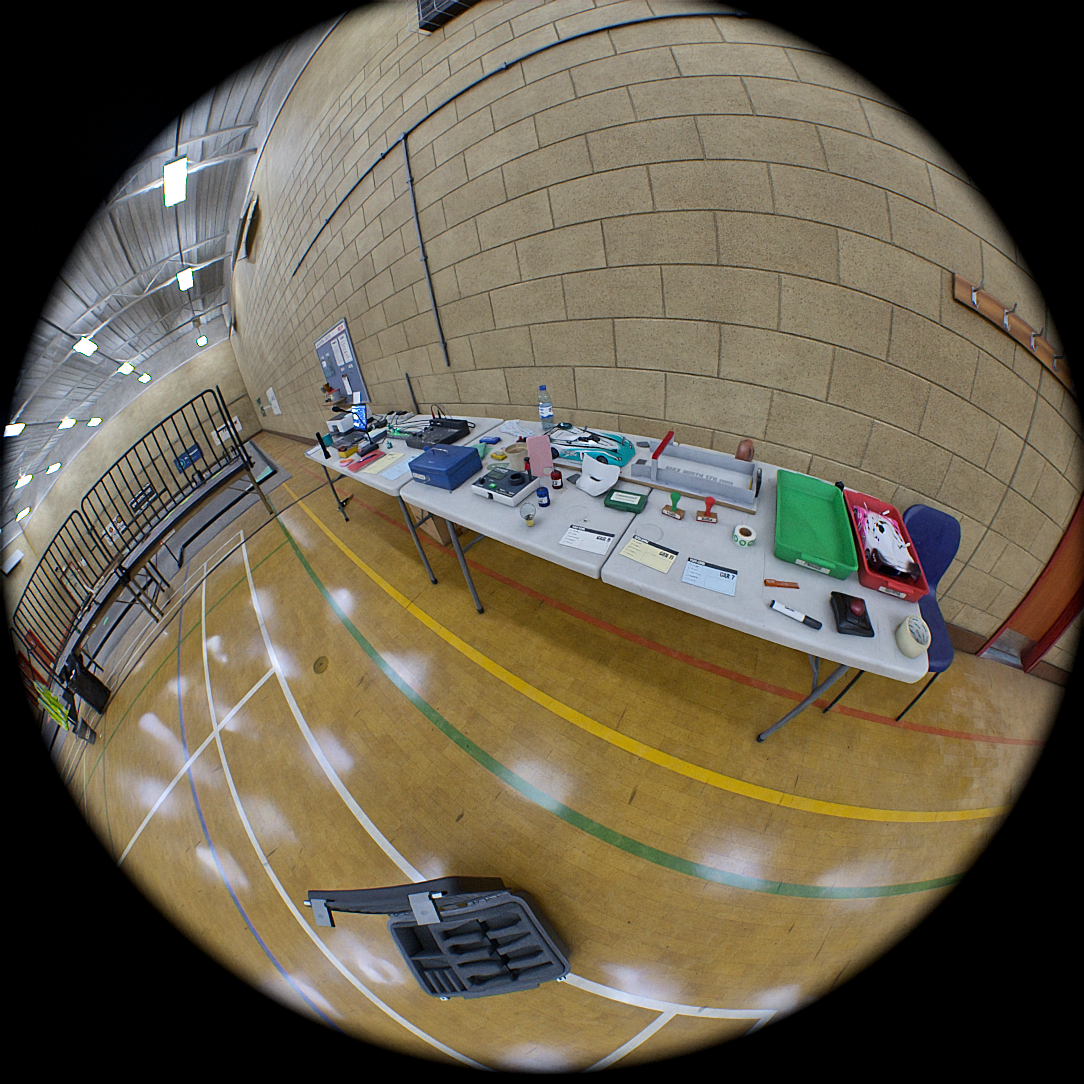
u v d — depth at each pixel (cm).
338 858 55.4
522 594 163.0
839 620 43.5
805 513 73.1
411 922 33.6
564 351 133.3
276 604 176.0
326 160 91.2
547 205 87.0
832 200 30.1
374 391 253.3
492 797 84.9
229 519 331.6
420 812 78.9
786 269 59.7
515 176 80.8
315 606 171.6
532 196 86.1
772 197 43.9
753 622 52.9
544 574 172.1
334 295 199.7
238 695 112.9
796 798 58.1
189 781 53.0
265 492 375.9
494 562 185.1
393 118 59.8
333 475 352.2
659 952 25.7
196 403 807.9
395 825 73.1
